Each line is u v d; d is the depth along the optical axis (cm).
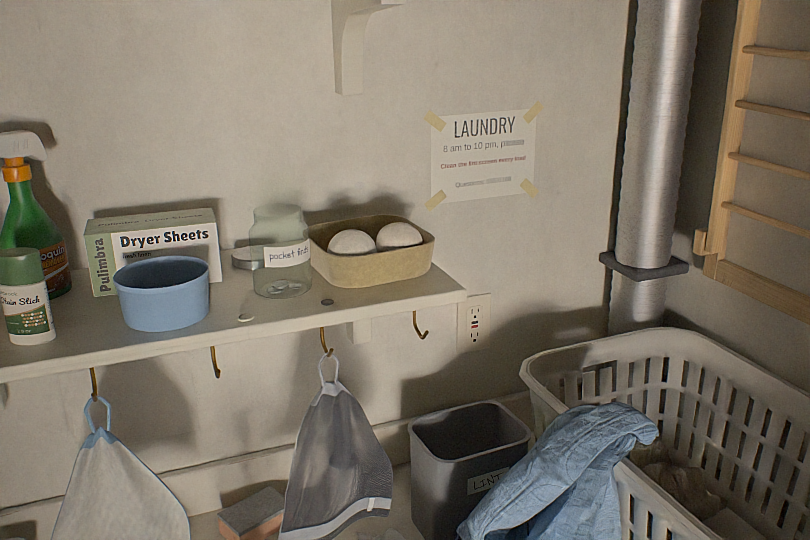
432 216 130.4
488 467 116.6
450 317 138.7
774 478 128.4
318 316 95.0
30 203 96.2
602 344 133.0
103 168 108.2
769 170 120.1
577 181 139.2
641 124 129.9
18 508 118.9
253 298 100.0
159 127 109.2
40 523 120.2
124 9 102.5
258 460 131.3
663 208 134.0
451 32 120.8
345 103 118.2
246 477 131.5
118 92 105.6
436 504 117.0
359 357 134.3
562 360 130.4
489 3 121.5
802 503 116.0
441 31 120.1
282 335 127.3
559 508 98.3
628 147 133.6
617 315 143.9
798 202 115.8
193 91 109.3
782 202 118.6
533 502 98.9
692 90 133.4
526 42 126.2
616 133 138.9
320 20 112.6
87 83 103.8
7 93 100.6
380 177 124.5
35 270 85.4
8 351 86.6
